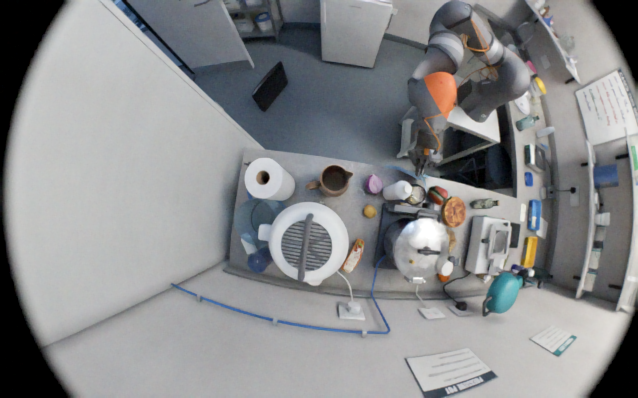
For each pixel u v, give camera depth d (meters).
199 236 0.621
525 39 0.776
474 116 0.832
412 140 1.525
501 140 1.449
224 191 0.784
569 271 0.524
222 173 0.744
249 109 1.733
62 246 0.098
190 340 0.279
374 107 1.740
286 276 0.770
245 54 1.504
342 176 0.781
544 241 0.783
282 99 1.739
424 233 0.591
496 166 1.057
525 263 0.771
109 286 0.210
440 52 0.445
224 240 0.828
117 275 0.242
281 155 0.798
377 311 0.604
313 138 1.718
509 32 0.890
